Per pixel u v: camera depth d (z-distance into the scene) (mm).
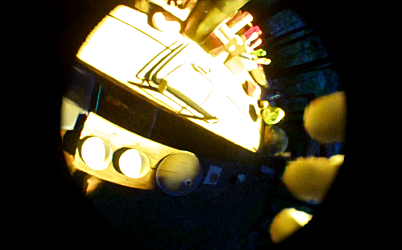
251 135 381
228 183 737
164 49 153
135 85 120
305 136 2879
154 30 132
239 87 351
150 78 124
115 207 362
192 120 193
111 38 74
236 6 93
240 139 319
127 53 104
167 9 145
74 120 194
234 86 323
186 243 675
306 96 1669
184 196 855
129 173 268
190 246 693
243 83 387
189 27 158
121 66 100
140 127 673
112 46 81
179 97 171
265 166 2643
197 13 119
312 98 1491
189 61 157
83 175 255
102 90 385
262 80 459
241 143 323
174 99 164
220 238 1200
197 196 969
